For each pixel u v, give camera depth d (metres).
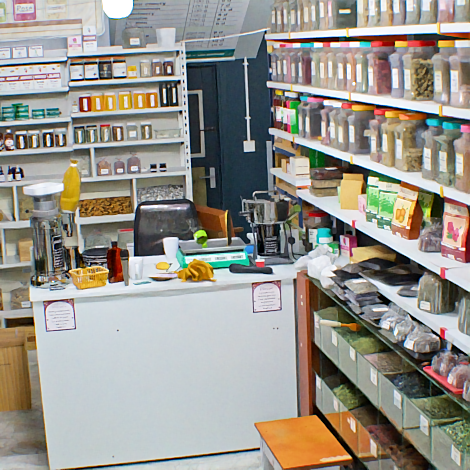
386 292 4.141
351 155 4.458
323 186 5.203
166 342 5.005
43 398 4.931
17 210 6.673
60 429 4.977
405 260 4.751
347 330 4.600
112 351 4.958
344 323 4.724
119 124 6.733
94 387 4.973
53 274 4.991
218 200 8.395
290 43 5.705
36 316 4.851
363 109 4.410
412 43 3.671
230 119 8.218
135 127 7.018
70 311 4.879
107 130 6.720
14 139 6.864
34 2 6.712
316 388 4.881
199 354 5.051
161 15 7.304
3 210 6.935
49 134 6.652
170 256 5.549
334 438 4.538
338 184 5.212
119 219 6.819
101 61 6.640
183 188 7.156
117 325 4.940
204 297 5.003
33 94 6.836
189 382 5.067
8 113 6.566
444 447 3.256
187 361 5.045
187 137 6.807
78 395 4.964
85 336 4.918
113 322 4.933
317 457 4.336
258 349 5.108
